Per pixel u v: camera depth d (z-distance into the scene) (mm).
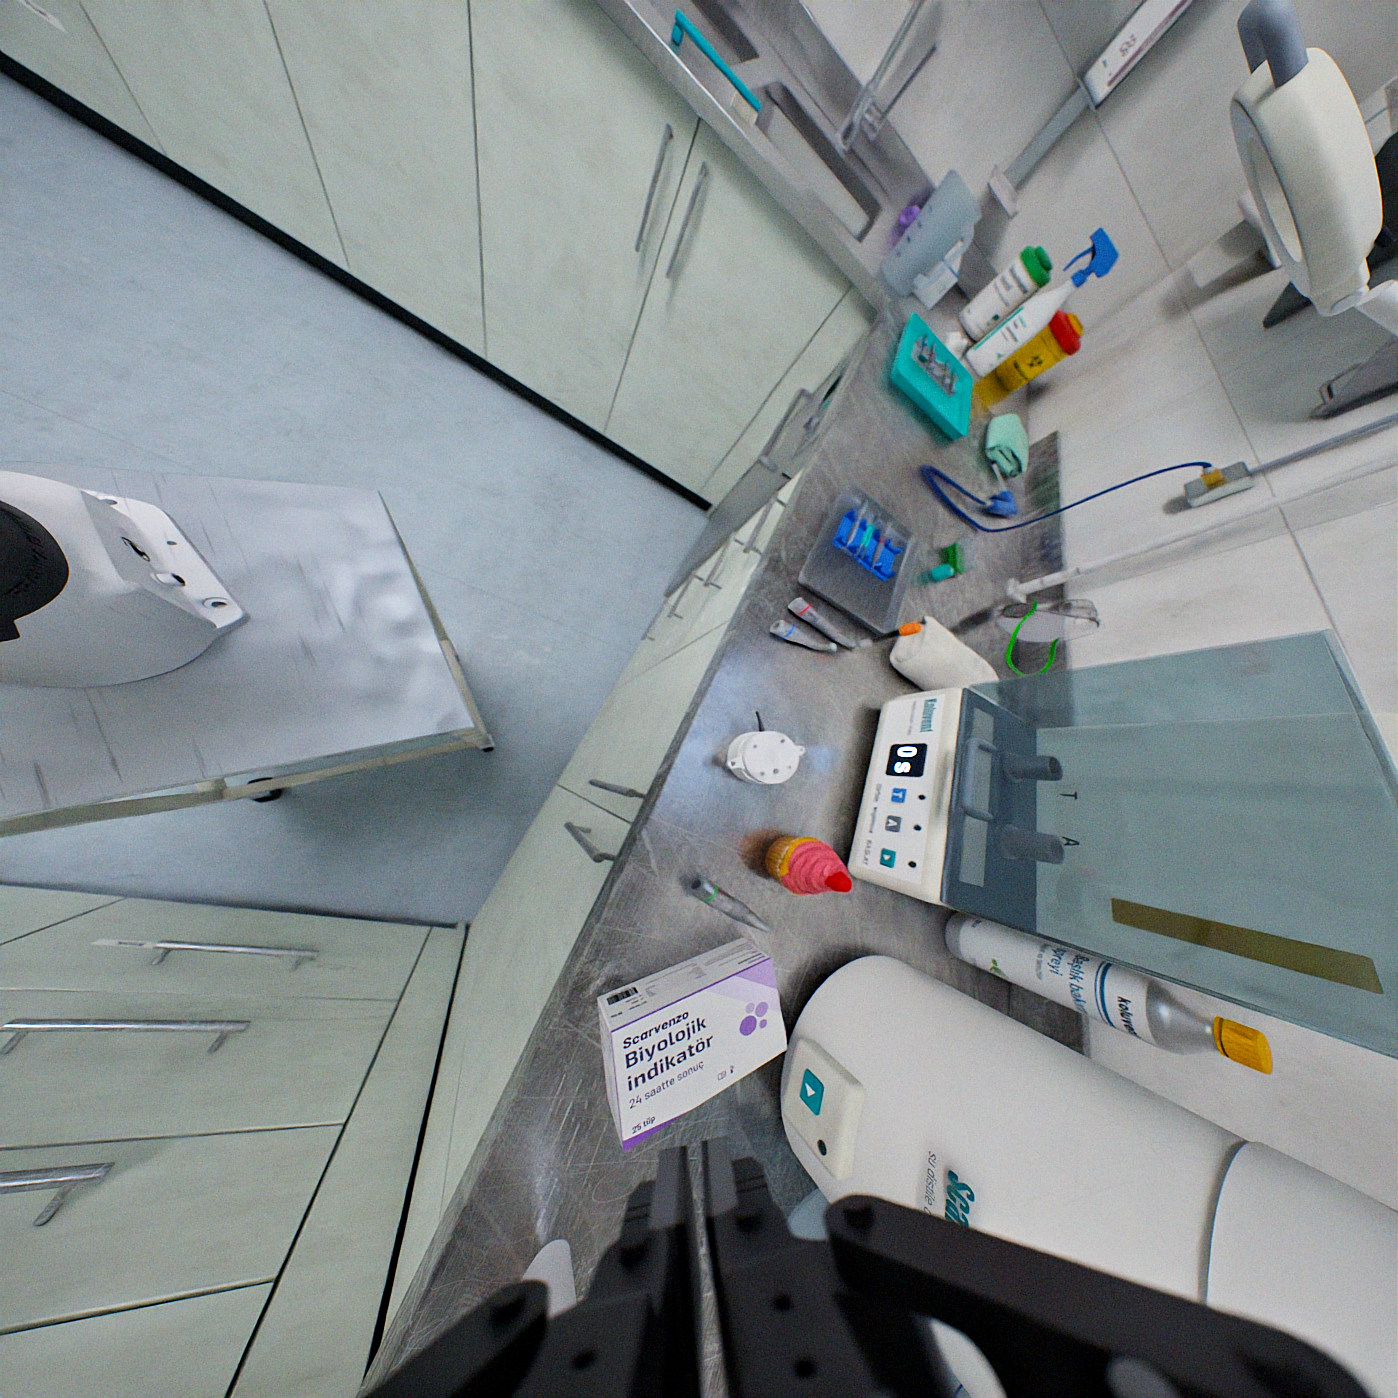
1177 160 831
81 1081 357
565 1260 216
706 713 357
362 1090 421
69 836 693
